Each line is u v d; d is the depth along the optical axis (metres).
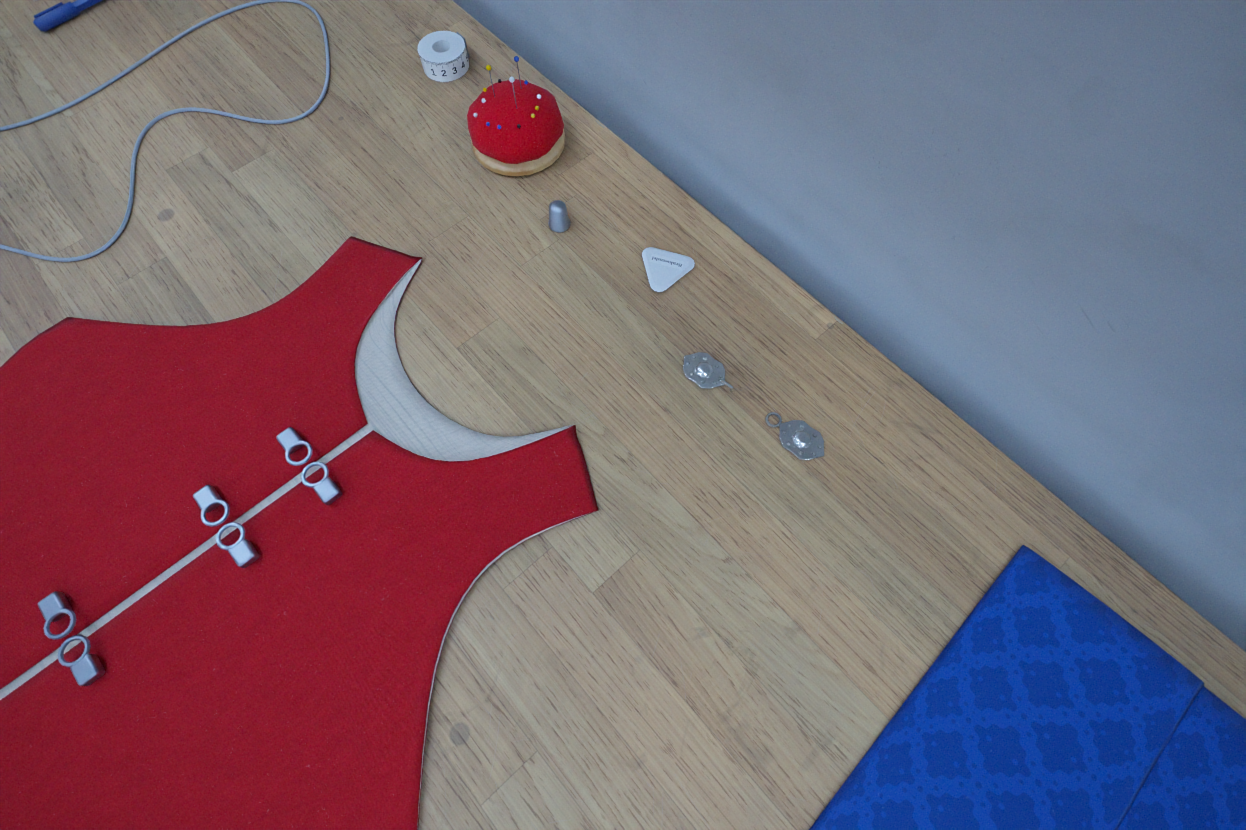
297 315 0.469
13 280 0.488
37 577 0.393
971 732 0.358
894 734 0.359
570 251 0.499
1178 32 0.252
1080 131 0.301
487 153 0.514
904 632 0.384
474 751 0.358
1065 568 0.400
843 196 0.439
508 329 0.470
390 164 0.535
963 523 0.411
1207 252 0.292
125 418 0.436
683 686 0.372
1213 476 0.360
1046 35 0.287
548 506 0.411
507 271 0.491
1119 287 0.333
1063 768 0.350
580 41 0.558
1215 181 0.273
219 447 0.428
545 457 0.425
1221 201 0.276
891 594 0.393
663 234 0.506
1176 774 0.351
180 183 0.527
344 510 0.410
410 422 0.438
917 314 0.455
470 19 0.610
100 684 0.369
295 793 0.346
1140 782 0.347
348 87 0.572
